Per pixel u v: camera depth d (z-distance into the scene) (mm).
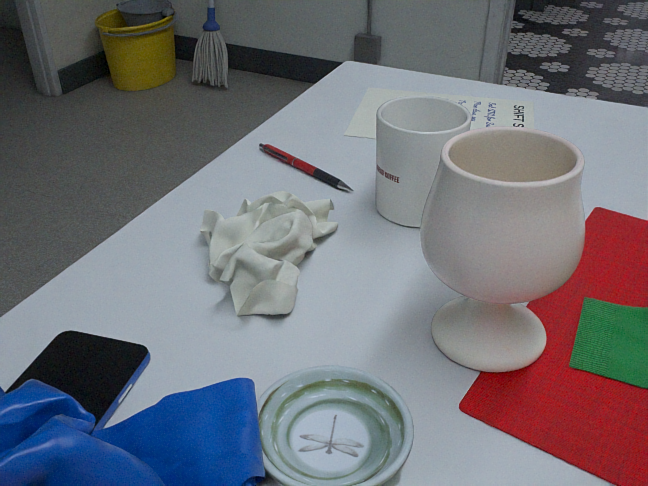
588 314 507
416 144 562
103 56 2938
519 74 2970
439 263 425
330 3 2681
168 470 376
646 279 546
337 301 528
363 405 426
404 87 896
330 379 436
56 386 443
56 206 2060
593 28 3502
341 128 791
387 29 2630
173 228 615
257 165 716
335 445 403
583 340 484
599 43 3305
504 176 471
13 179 2200
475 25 2474
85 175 2222
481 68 2531
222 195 664
